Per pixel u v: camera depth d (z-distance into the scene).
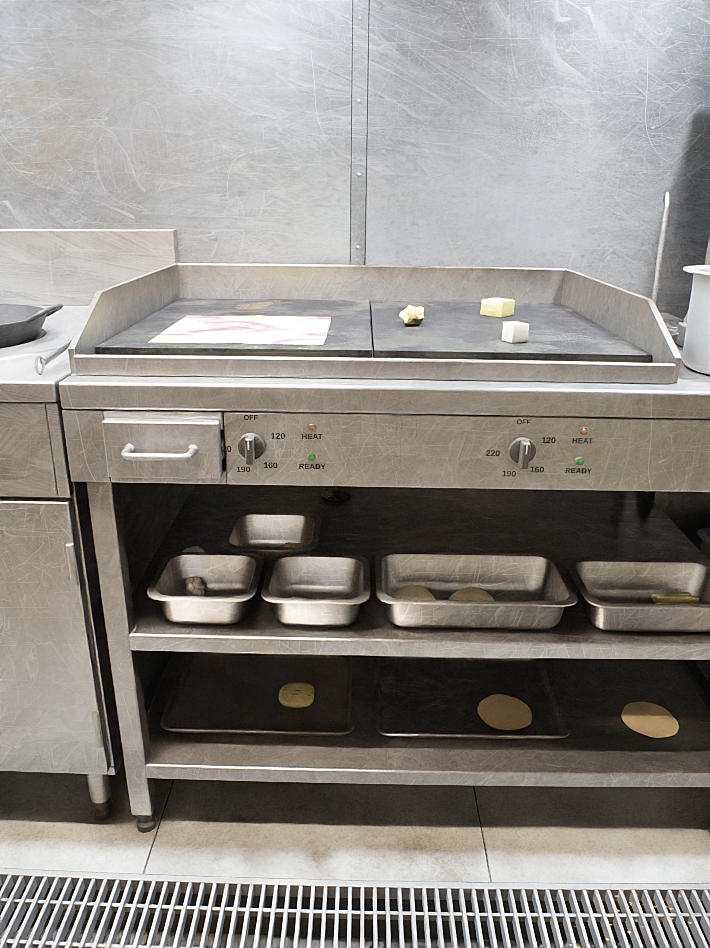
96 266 1.631
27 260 1.627
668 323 1.513
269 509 1.621
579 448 1.013
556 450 1.015
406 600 1.140
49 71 1.517
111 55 1.505
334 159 1.573
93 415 1.007
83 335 1.054
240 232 1.631
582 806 1.373
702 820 1.340
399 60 1.502
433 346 1.122
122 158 1.578
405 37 1.486
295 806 1.369
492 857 1.264
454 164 1.573
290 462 1.027
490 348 1.113
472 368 1.012
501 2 1.460
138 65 1.512
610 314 1.281
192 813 1.349
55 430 1.016
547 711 1.392
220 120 1.548
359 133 1.552
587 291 1.414
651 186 1.581
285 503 1.654
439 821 1.339
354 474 1.032
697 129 1.538
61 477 1.041
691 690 1.455
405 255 1.643
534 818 1.346
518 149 1.560
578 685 1.470
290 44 1.494
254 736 1.322
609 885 1.211
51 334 1.306
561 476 1.028
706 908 1.190
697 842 1.293
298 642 1.153
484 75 1.509
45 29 1.489
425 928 1.141
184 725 1.344
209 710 1.385
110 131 1.559
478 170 1.576
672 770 1.248
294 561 1.273
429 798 1.391
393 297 1.606
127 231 1.602
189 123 1.551
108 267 1.631
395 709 1.395
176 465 1.011
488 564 1.287
